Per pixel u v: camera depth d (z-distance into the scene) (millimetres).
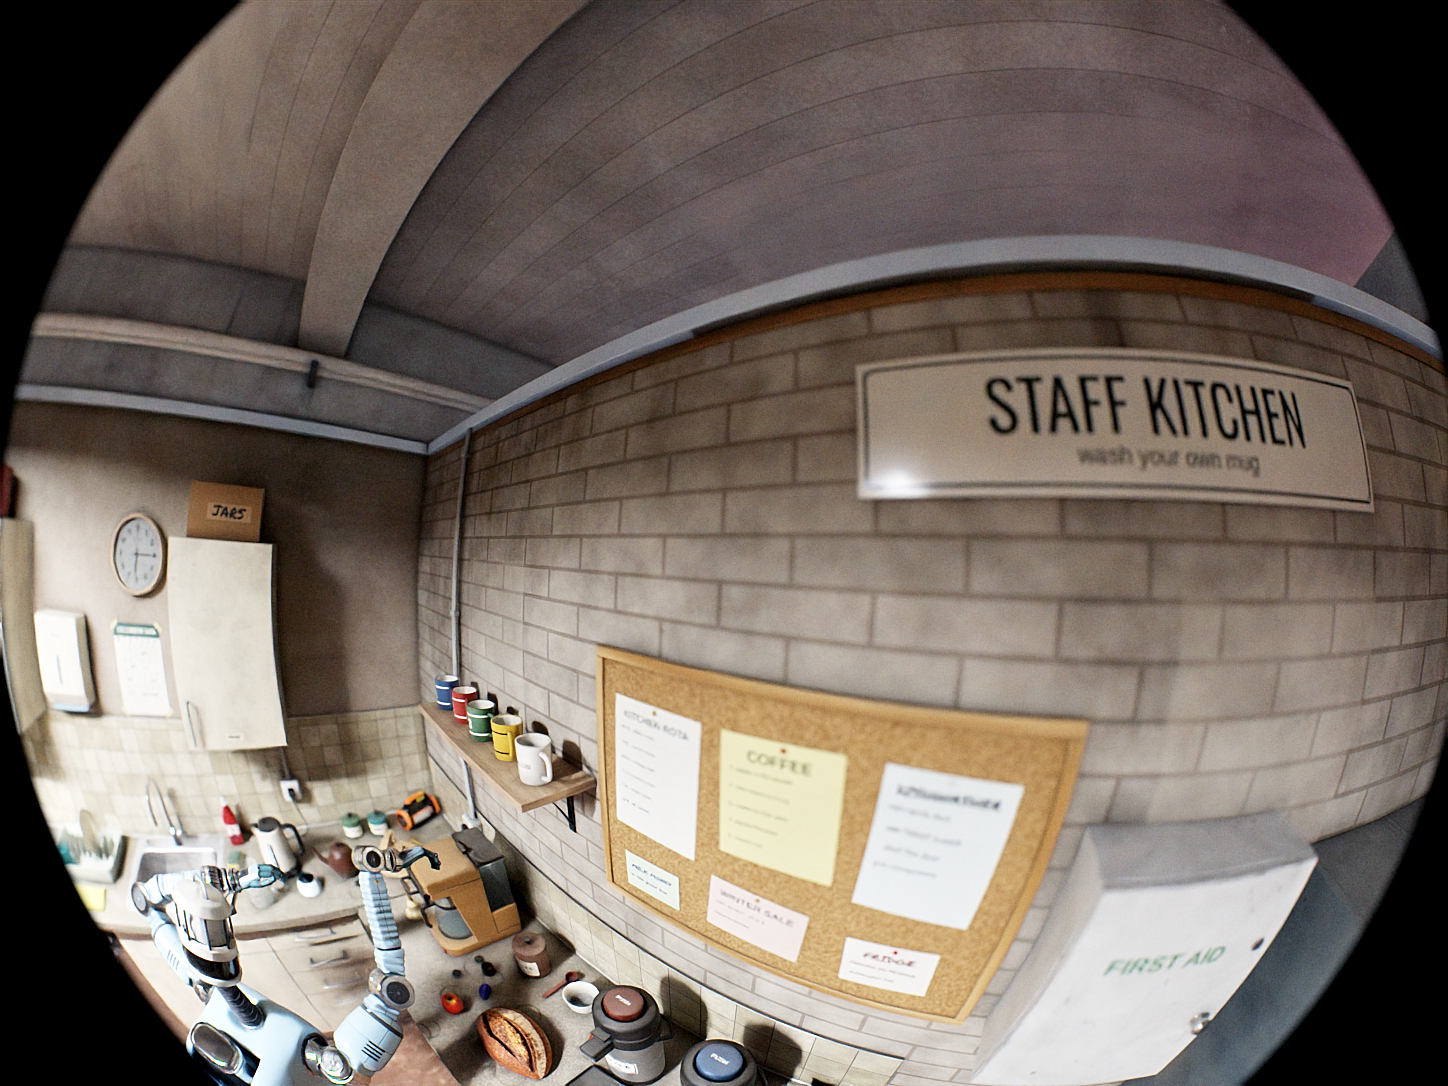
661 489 770
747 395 679
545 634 959
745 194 999
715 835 644
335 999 444
